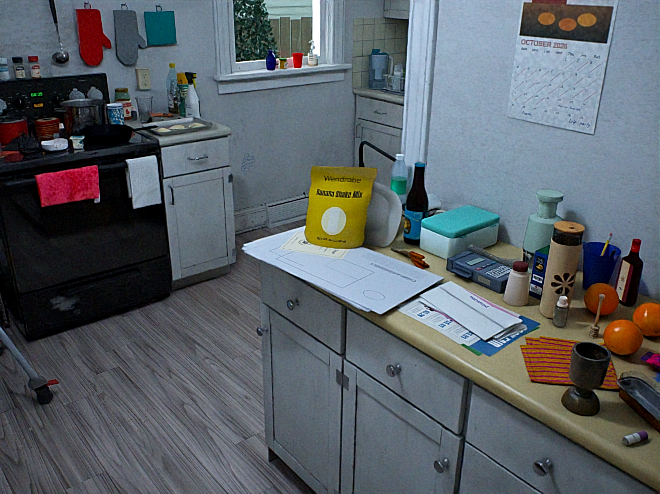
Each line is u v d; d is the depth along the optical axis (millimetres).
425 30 2008
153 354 3002
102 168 2911
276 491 2219
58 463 2330
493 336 1450
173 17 3599
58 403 2653
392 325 1525
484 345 1427
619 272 1607
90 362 2934
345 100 4667
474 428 1408
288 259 1801
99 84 3414
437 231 1850
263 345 2110
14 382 2783
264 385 2179
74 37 3330
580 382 1186
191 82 3507
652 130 1553
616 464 1123
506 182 1932
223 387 2771
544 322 1528
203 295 3558
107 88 3452
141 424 2537
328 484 1998
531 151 1836
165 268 3376
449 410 1459
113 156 2984
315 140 4607
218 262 3646
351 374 1740
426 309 1577
